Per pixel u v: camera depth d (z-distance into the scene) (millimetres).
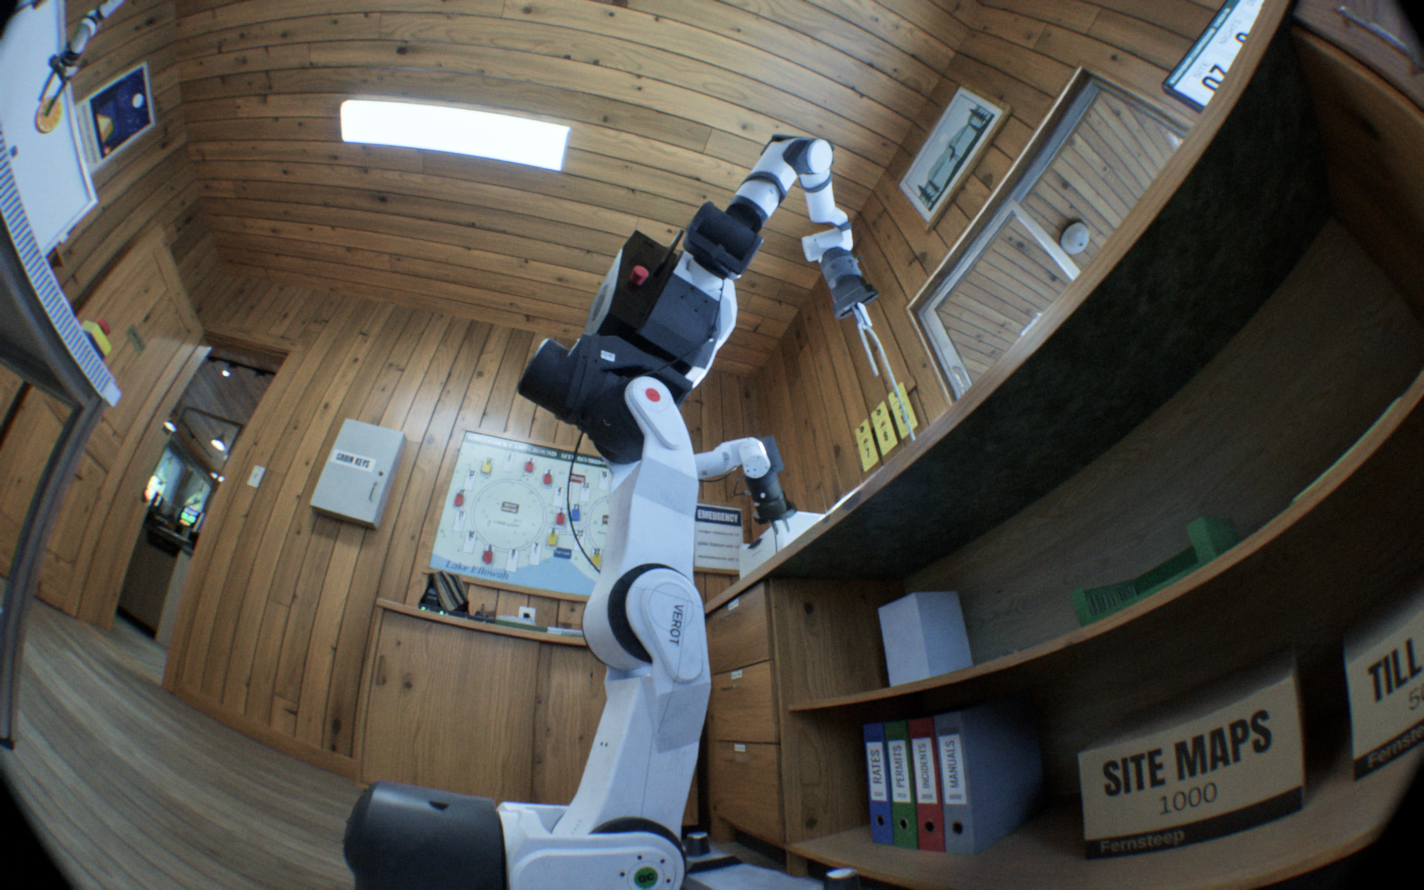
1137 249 402
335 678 1249
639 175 2002
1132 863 203
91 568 696
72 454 232
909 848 609
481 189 1974
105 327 314
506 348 2605
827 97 1699
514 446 2234
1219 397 536
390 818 258
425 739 1037
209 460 5025
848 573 1295
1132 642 612
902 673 1002
